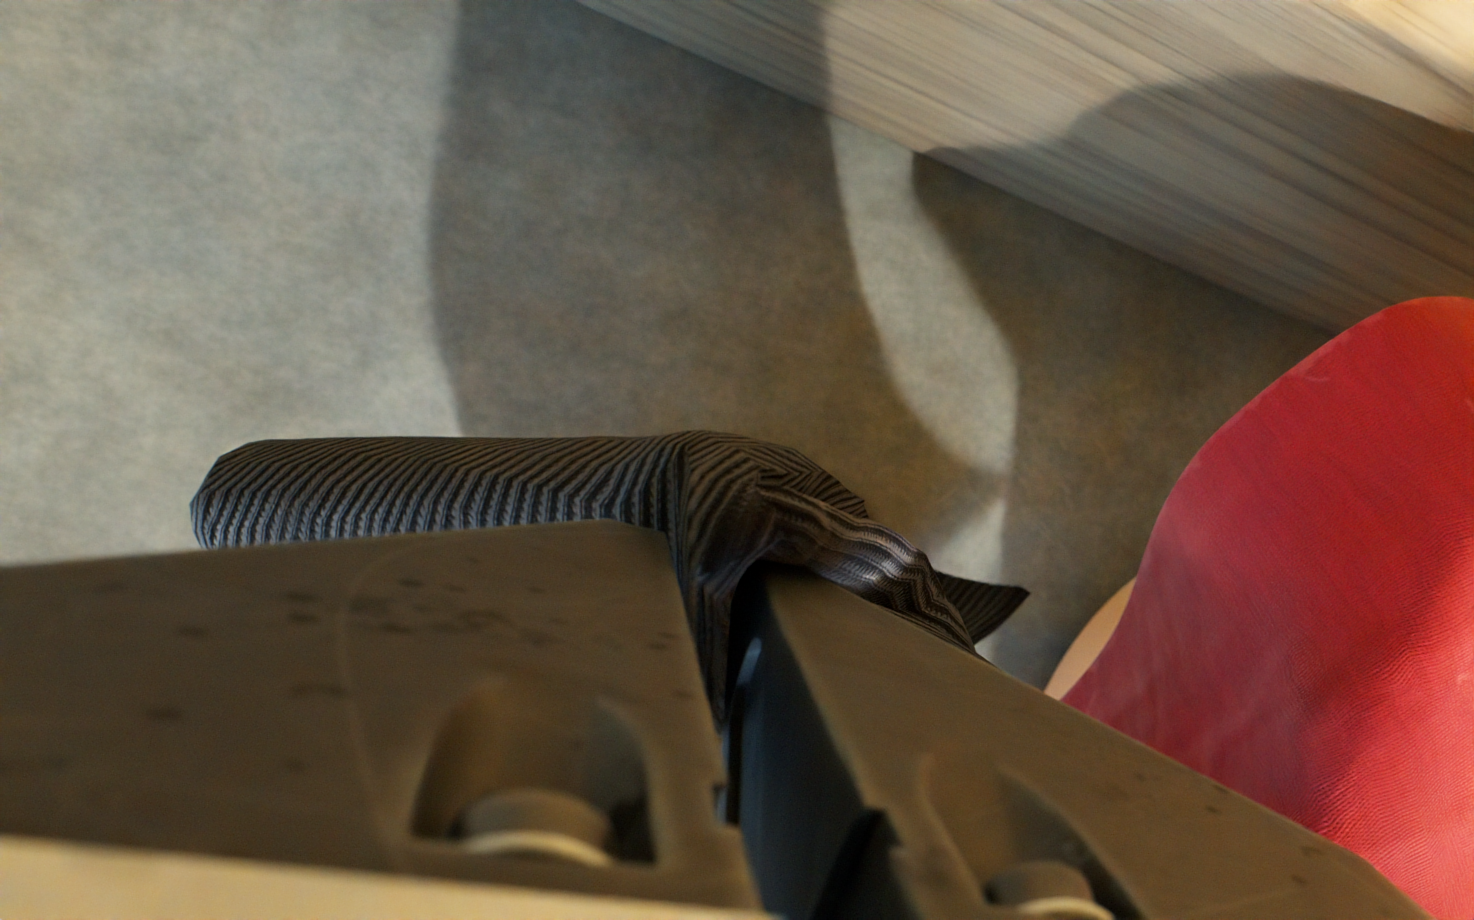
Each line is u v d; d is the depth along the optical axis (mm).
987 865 64
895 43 243
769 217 274
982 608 275
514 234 251
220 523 118
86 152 220
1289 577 182
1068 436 308
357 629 57
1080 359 309
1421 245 279
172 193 225
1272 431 189
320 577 61
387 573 65
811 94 271
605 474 101
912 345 290
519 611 67
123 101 222
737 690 92
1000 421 300
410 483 110
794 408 277
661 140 264
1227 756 189
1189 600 199
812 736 69
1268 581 184
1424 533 177
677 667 67
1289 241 291
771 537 88
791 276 277
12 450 216
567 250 256
